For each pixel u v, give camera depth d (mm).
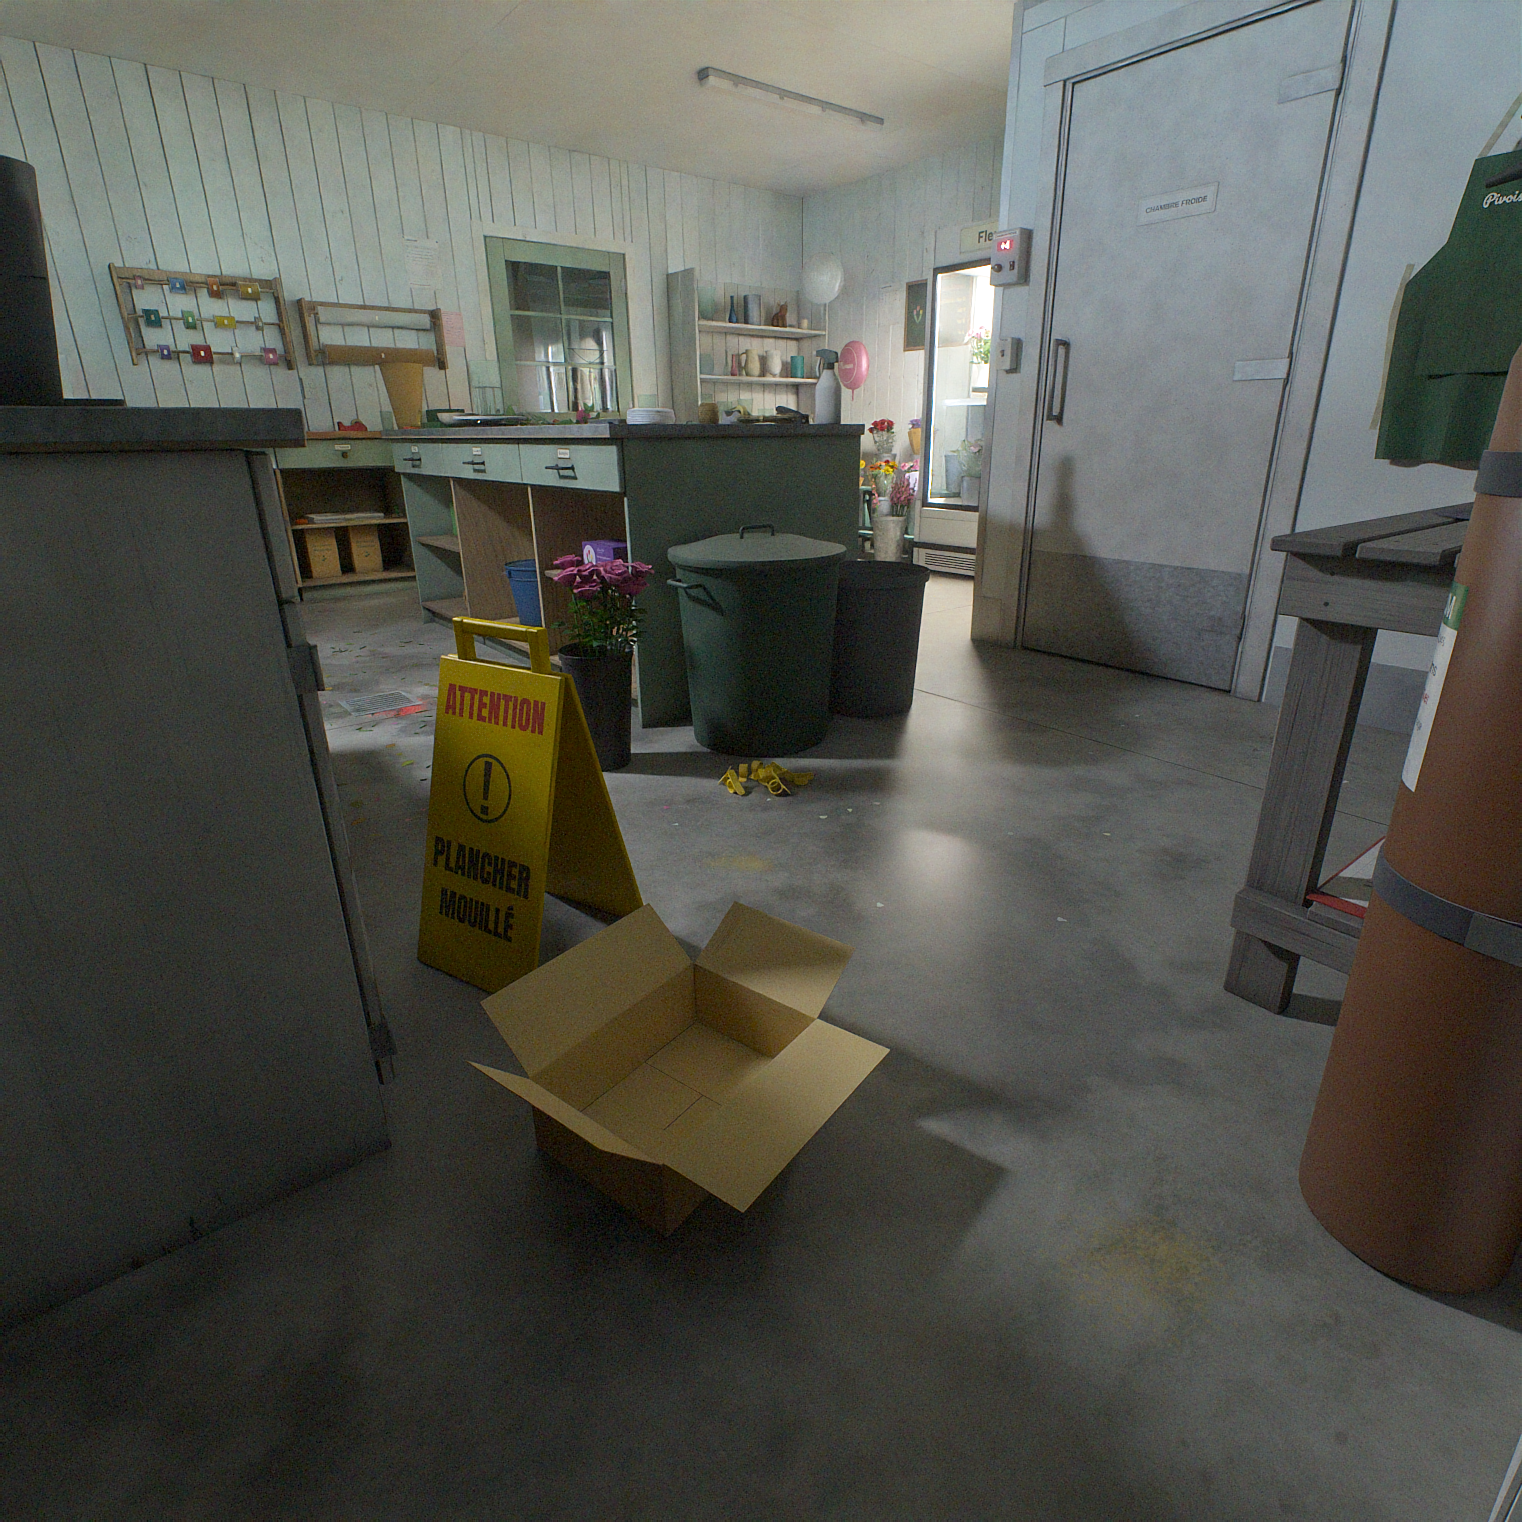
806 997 1206
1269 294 2607
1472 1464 765
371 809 2119
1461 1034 819
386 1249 975
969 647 3653
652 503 2492
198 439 776
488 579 3676
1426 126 2241
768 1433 793
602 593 2137
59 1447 788
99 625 782
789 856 1866
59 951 830
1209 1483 753
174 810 859
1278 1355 856
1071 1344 868
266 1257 967
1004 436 3437
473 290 5349
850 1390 828
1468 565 767
